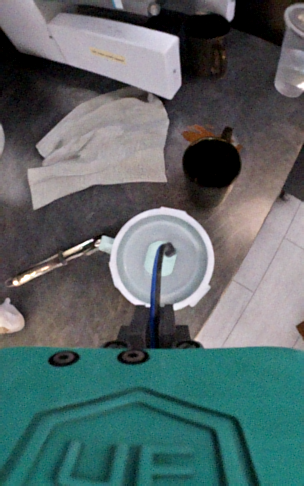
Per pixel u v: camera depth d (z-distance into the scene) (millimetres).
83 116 469
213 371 59
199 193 375
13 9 357
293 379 53
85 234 473
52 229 484
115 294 450
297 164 898
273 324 1202
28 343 461
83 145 473
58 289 466
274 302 1216
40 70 553
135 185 473
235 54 486
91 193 483
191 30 428
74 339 450
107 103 464
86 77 527
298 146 440
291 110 451
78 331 451
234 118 465
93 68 457
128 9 294
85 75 528
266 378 55
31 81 551
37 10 344
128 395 52
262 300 1226
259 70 473
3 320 421
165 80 391
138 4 282
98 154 489
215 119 470
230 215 441
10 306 450
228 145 355
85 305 455
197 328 424
